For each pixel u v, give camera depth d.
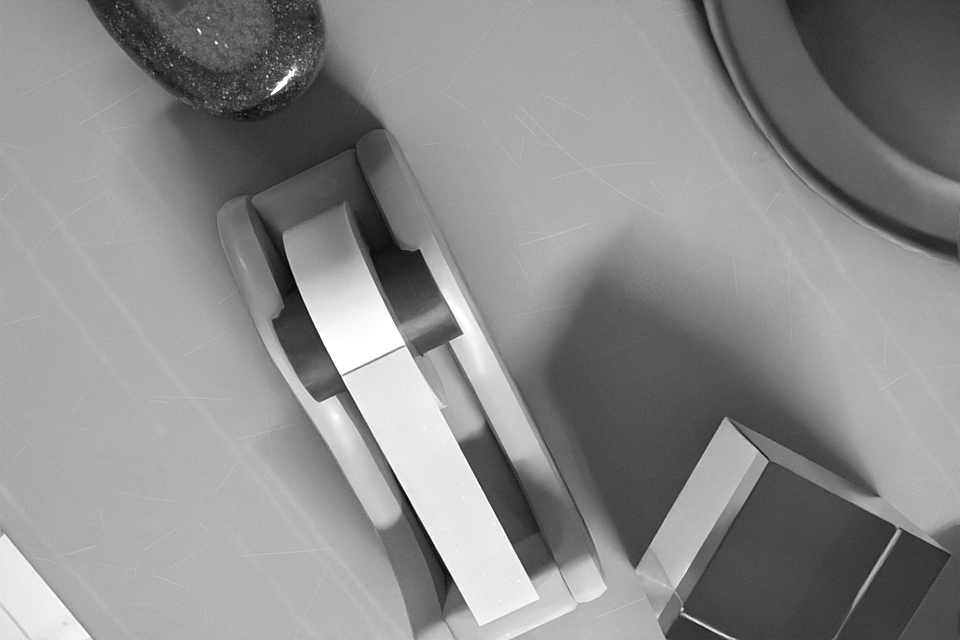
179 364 0.415
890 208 0.407
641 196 0.408
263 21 0.369
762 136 0.405
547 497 0.388
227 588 0.428
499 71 0.400
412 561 0.391
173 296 0.411
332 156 0.404
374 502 0.390
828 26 0.378
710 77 0.402
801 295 0.414
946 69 0.344
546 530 0.384
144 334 0.413
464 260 0.410
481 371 0.379
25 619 1.370
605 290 0.413
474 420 0.397
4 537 1.354
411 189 0.367
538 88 0.402
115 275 0.409
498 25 0.398
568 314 0.414
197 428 0.419
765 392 0.420
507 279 0.412
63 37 0.396
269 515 0.424
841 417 0.422
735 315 0.415
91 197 0.405
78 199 0.405
